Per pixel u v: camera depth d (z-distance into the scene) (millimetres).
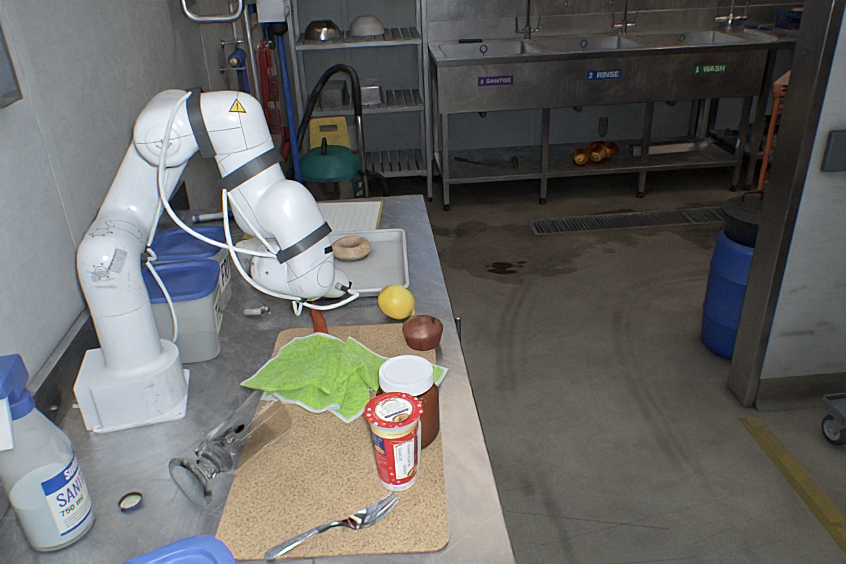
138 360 981
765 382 2344
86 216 1201
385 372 900
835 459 2146
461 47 4247
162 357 1016
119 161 1376
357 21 4010
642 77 3883
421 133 4549
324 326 1183
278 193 894
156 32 1684
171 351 1038
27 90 1026
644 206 4118
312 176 3429
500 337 2861
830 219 2084
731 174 4261
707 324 2685
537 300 3132
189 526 824
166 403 1010
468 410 1003
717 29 4374
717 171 4639
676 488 2062
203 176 2044
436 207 4235
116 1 1425
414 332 1128
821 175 2014
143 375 983
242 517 829
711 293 2630
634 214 4018
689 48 3825
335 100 4054
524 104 3895
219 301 1174
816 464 2129
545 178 4138
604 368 2633
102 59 1326
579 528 1939
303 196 905
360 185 3552
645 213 4020
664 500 2021
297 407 1019
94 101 1273
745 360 2354
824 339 2291
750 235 2424
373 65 4415
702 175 4578
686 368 2612
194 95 861
